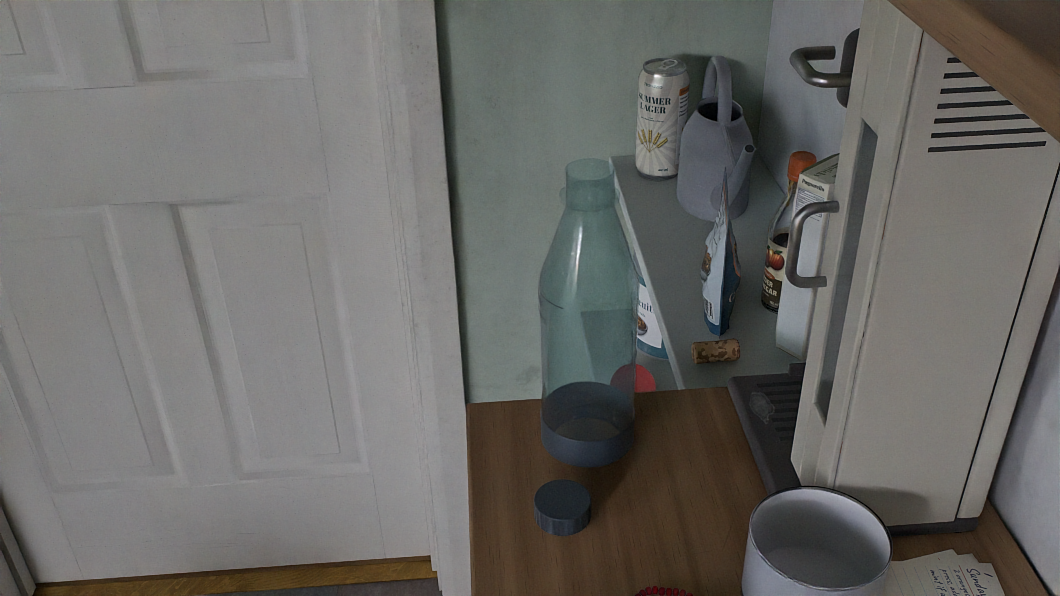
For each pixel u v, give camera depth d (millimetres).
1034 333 665
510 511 807
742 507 804
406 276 1491
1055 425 710
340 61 1385
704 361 993
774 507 730
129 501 1806
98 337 1612
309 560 1922
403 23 1264
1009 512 781
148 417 1715
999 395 693
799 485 798
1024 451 753
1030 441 744
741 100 1372
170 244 1525
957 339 663
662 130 1288
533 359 1592
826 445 729
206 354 1643
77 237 1511
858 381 678
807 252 939
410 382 1701
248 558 1907
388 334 1644
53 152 1430
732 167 1198
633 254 1404
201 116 1416
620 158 1395
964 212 609
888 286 636
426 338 1536
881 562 700
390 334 1644
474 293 1516
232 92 1400
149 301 1578
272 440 1755
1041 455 730
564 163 1406
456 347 1548
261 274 1568
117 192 1471
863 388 681
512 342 1571
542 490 801
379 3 1253
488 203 1433
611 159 1394
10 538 1816
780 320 999
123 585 1902
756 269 1146
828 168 918
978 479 737
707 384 975
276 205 1514
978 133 580
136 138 1427
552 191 1429
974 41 394
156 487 1794
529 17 1289
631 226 1239
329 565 1934
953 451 720
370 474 1811
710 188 1215
